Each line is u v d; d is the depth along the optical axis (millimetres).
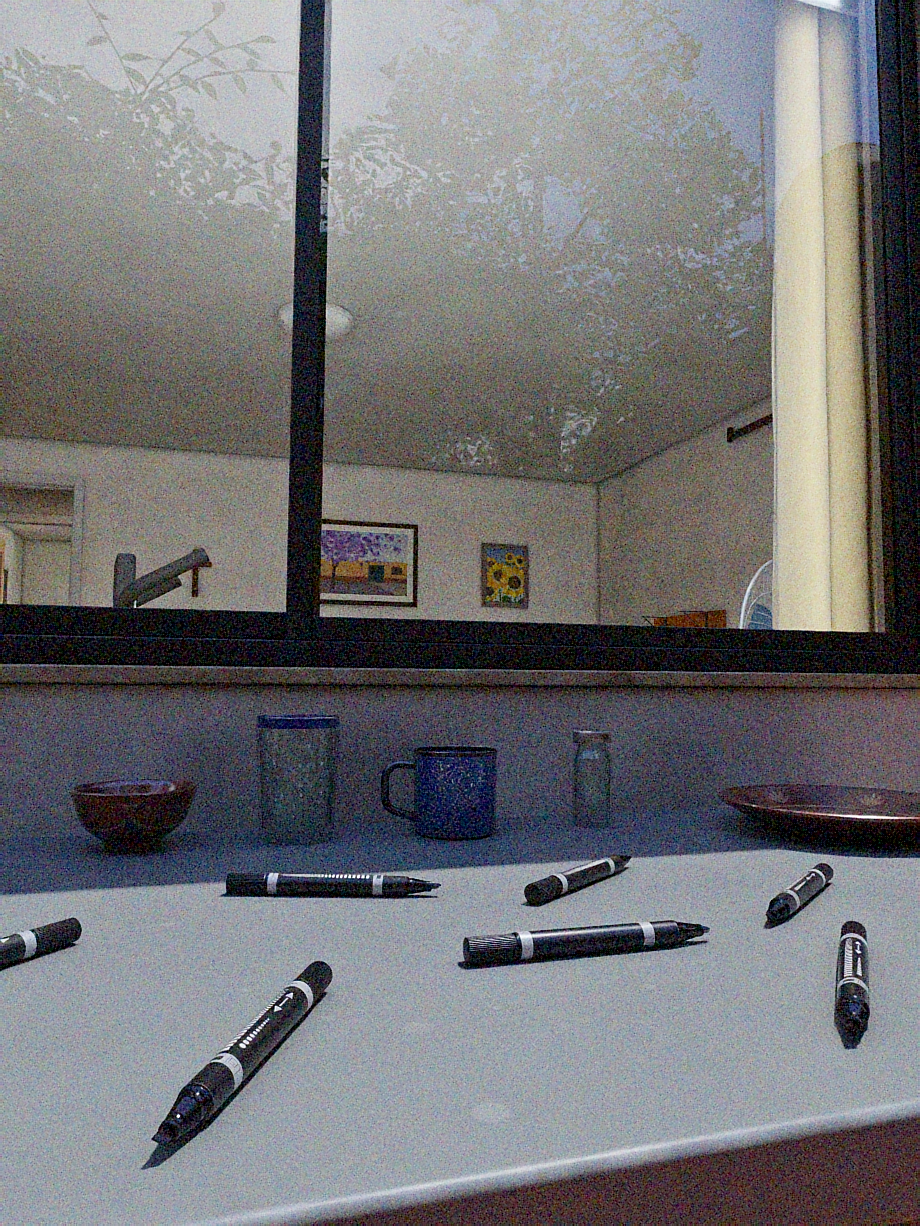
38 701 826
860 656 1154
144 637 892
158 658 893
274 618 963
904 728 1124
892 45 1260
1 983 401
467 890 584
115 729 844
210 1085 277
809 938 480
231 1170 249
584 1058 325
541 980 410
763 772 1056
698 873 641
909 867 668
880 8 1263
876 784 1104
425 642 986
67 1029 349
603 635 1052
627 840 773
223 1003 378
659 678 1013
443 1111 284
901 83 1254
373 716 920
